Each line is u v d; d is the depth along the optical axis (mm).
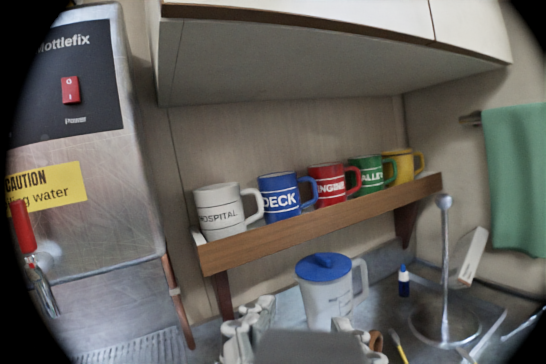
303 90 477
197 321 477
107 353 364
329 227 452
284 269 567
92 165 255
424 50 317
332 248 630
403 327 496
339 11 214
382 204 515
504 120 444
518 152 433
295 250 578
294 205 457
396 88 591
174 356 386
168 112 437
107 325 387
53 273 237
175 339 399
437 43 296
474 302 507
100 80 252
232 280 509
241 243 374
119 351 371
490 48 369
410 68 409
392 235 738
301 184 577
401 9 254
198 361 457
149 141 425
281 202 446
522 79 447
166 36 188
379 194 510
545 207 392
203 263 348
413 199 565
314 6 201
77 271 250
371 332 377
